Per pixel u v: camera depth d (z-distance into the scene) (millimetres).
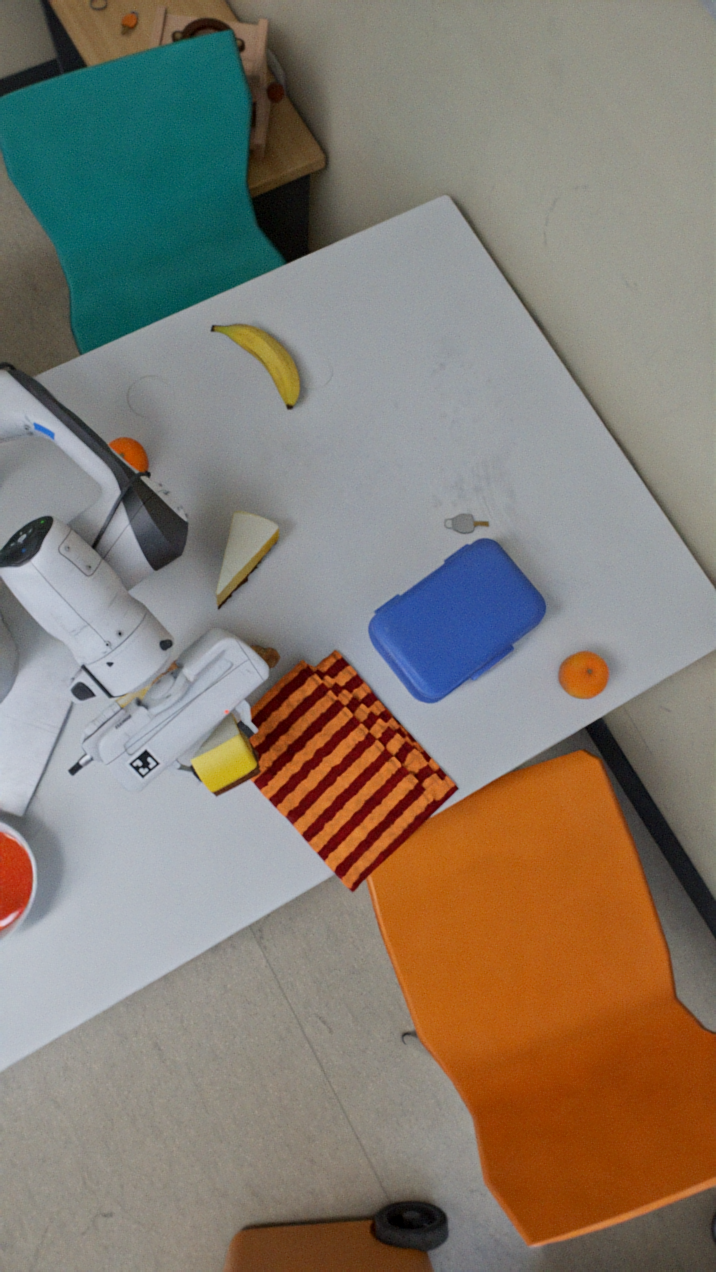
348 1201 1556
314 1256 1402
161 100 1241
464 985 1233
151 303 1477
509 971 1243
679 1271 1561
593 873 1284
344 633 1065
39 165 1241
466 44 1063
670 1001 1213
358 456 1125
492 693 1057
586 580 1102
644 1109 1007
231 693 866
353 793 1002
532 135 1033
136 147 1285
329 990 1642
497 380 1166
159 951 961
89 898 970
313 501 1106
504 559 1023
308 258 1195
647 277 971
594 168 963
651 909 1270
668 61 803
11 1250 1506
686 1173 890
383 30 1218
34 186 1265
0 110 1156
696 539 1128
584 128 947
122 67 1182
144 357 1142
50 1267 1503
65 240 1369
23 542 745
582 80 914
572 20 886
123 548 826
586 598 1096
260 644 1055
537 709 1056
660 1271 1559
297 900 1679
